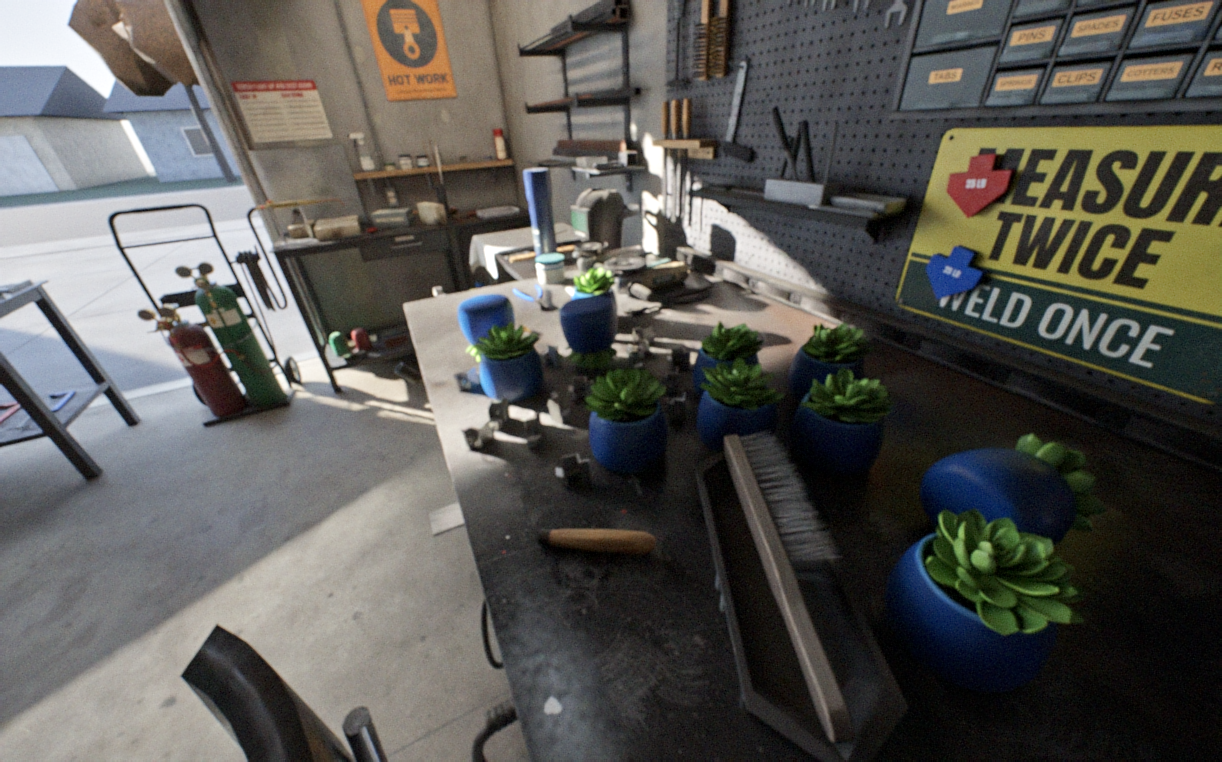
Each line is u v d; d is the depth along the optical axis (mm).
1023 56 560
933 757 350
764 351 954
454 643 1392
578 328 851
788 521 456
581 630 452
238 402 2619
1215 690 378
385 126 2756
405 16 2570
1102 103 504
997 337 792
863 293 1003
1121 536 513
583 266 1457
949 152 781
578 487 630
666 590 486
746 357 768
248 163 2484
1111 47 499
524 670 422
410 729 1198
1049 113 544
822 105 969
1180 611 436
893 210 846
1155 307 614
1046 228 693
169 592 1608
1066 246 678
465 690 1274
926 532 532
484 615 1088
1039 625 331
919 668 405
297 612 1513
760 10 1041
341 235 2536
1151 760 341
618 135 1795
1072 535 517
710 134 1300
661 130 1534
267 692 320
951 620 366
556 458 687
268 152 2554
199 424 2567
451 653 1366
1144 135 582
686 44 1287
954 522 418
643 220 1801
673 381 819
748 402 629
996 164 725
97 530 1891
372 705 1253
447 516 715
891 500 578
